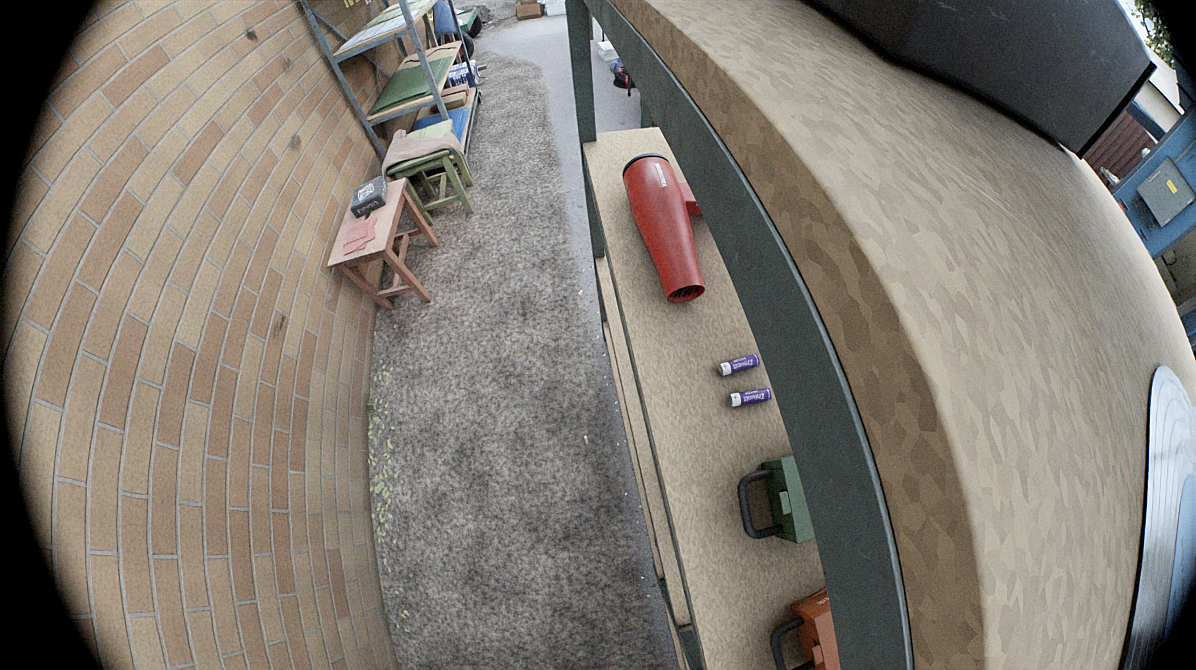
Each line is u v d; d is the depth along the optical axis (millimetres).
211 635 247
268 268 779
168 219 381
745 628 267
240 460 559
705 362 395
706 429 362
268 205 769
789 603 276
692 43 76
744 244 80
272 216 793
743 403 363
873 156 53
